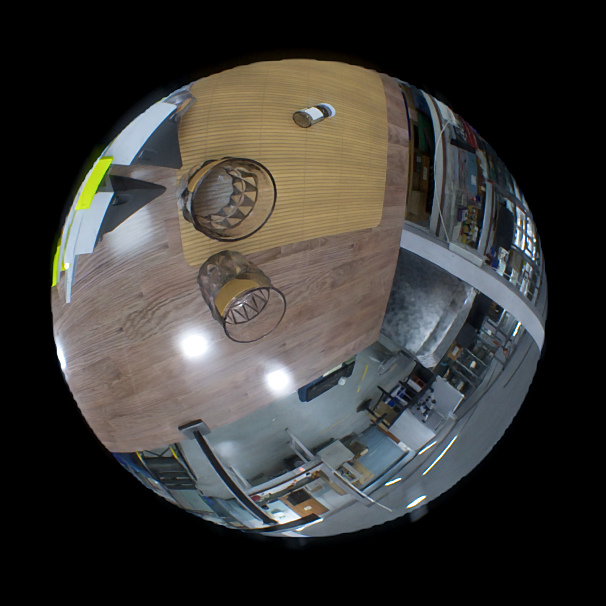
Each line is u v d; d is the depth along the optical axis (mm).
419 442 3645
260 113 200
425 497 1170
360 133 290
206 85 126
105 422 251
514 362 2433
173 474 1269
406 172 404
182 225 231
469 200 1151
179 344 307
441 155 783
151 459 1076
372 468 5762
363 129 288
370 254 461
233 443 2415
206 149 197
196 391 370
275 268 345
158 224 215
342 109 247
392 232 471
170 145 101
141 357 274
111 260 194
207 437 2049
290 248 342
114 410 265
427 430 3430
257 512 247
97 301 199
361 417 5349
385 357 2591
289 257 349
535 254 1685
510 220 1695
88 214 73
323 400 3122
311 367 545
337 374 1628
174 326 290
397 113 301
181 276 265
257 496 2024
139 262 221
